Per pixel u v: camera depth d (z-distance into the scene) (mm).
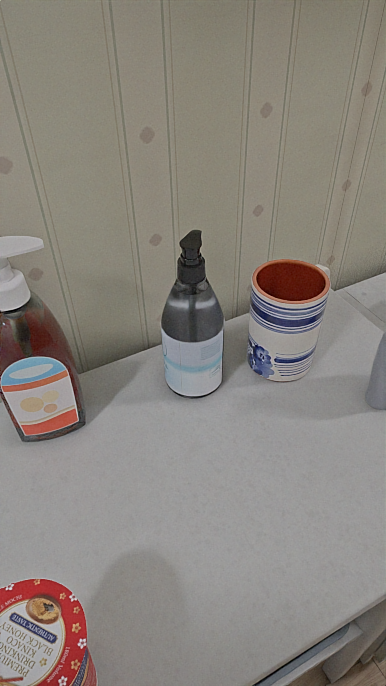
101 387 553
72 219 464
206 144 481
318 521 434
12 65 365
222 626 375
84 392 548
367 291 703
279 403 531
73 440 502
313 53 474
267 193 555
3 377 426
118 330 579
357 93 527
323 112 522
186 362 495
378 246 714
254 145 507
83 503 451
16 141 398
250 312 522
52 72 380
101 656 362
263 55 451
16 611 283
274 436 500
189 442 497
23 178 419
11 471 477
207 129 471
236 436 501
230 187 526
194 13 401
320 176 577
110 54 391
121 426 513
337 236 658
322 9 450
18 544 424
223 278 607
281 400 534
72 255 488
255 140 504
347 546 417
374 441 494
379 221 680
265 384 552
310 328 499
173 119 449
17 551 420
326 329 616
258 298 490
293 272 533
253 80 462
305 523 433
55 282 498
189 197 510
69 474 473
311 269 518
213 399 537
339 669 945
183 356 490
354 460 478
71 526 435
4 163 405
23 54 364
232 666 356
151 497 454
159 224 513
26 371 426
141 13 383
